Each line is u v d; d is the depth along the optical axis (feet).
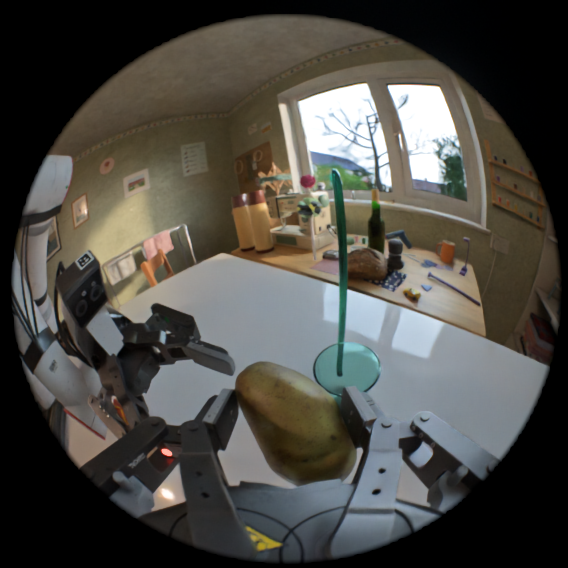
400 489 0.195
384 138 2.563
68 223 1.921
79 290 0.174
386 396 0.622
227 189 6.188
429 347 0.768
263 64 1.672
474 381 0.436
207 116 4.120
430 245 2.720
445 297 1.393
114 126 1.469
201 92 2.419
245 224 3.207
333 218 4.235
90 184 2.160
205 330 1.217
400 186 2.979
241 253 3.415
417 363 0.713
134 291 4.767
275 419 0.254
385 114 2.062
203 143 4.680
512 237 0.964
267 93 3.057
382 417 0.186
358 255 1.909
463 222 1.867
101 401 0.183
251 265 2.165
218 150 5.232
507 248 1.124
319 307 1.285
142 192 3.959
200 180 5.313
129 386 0.267
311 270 2.334
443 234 2.391
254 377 0.309
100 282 0.248
